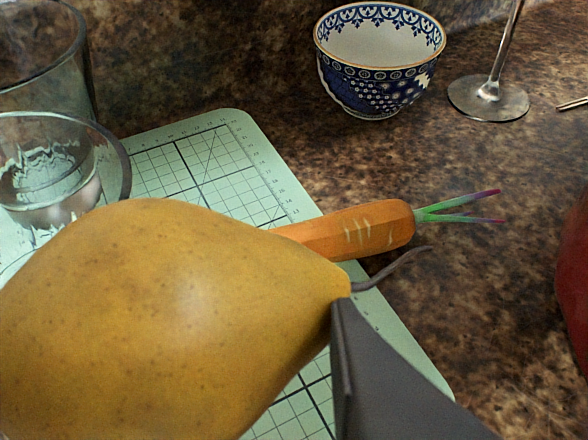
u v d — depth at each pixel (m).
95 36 0.307
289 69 0.393
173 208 0.112
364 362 0.085
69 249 0.102
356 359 0.087
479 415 0.226
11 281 0.107
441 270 0.279
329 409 0.227
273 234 0.125
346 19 0.371
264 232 0.123
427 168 0.333
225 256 0.106
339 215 0.264
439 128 0.361
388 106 0.339
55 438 0.095
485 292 0.269
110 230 0.104
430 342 0.251
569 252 0.213
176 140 0.354
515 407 0.228
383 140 0.353
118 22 0.308
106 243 0.101
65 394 0.091
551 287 0.270
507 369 0.240
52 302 0.096
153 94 0.353
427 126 0.362
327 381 0.236
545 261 0.282
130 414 0.091
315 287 0.117
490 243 0.291
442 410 0.072
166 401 0.092
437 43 0.343
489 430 0.068
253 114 0.376
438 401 0.074
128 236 0.102
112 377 0.090
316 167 0.336
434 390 0.077
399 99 0.334
